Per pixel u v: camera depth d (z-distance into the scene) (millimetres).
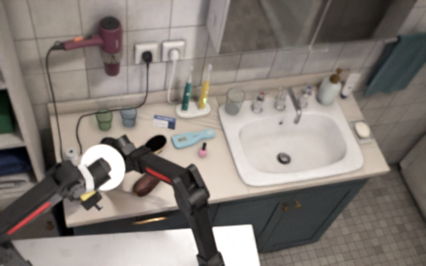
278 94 1970
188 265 1608
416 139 2819
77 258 1572
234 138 1873
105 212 1677
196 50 1745
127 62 1715
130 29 1587
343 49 1943
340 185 2018
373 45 1968
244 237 1682
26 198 1107
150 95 1875
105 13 1507
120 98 1847
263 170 1985
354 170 1879
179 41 1676
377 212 2860
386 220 2841
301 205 2039
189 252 1630
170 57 1693
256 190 1795
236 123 1908
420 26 1936
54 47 1412
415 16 1876
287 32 1568
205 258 1461
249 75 1941
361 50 1977
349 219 2813
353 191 2111
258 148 2032
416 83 2295
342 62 2015
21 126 1439
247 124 1924
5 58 1214
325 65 2005
